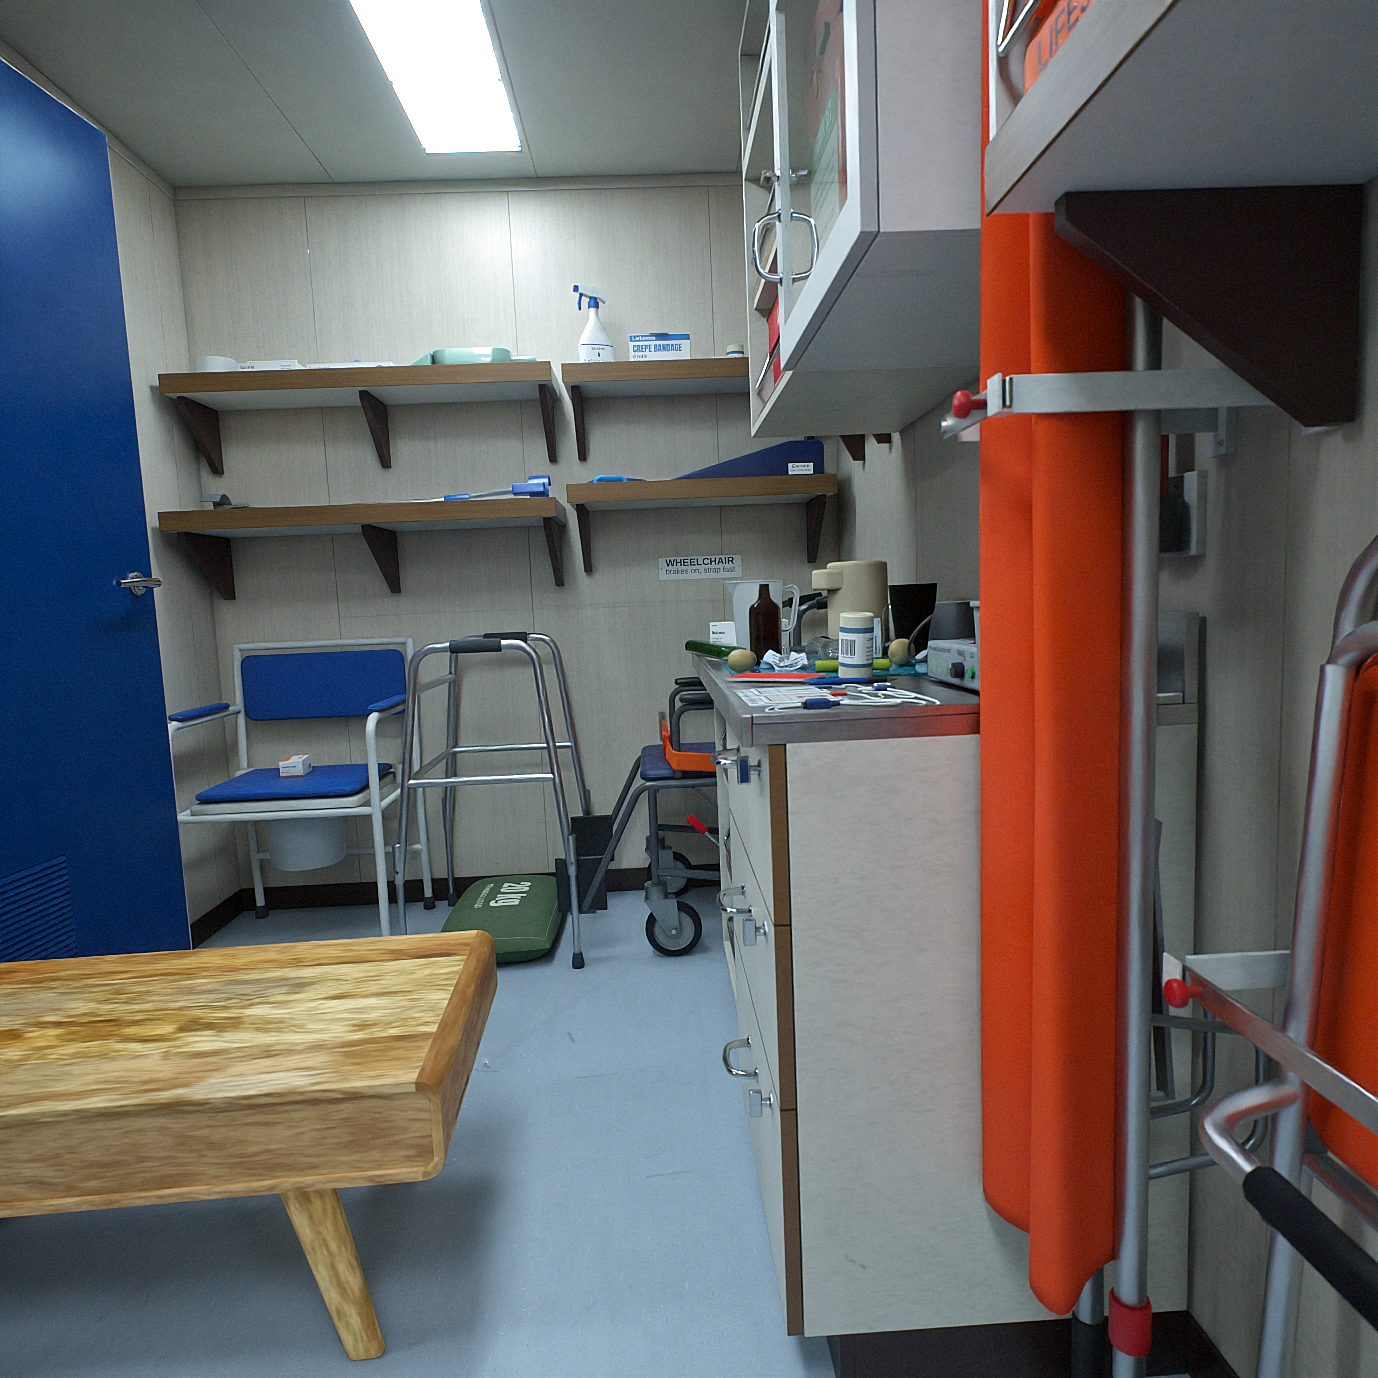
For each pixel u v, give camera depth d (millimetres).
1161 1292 1066
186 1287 1287
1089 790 842
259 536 2783
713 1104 1694
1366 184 743
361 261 2725
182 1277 1307
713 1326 1179
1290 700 860
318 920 2798
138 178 2500
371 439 2780
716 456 2827
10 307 1714
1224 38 529
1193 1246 1065
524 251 2740
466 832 2921
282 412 2762
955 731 986
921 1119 1032
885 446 2262
